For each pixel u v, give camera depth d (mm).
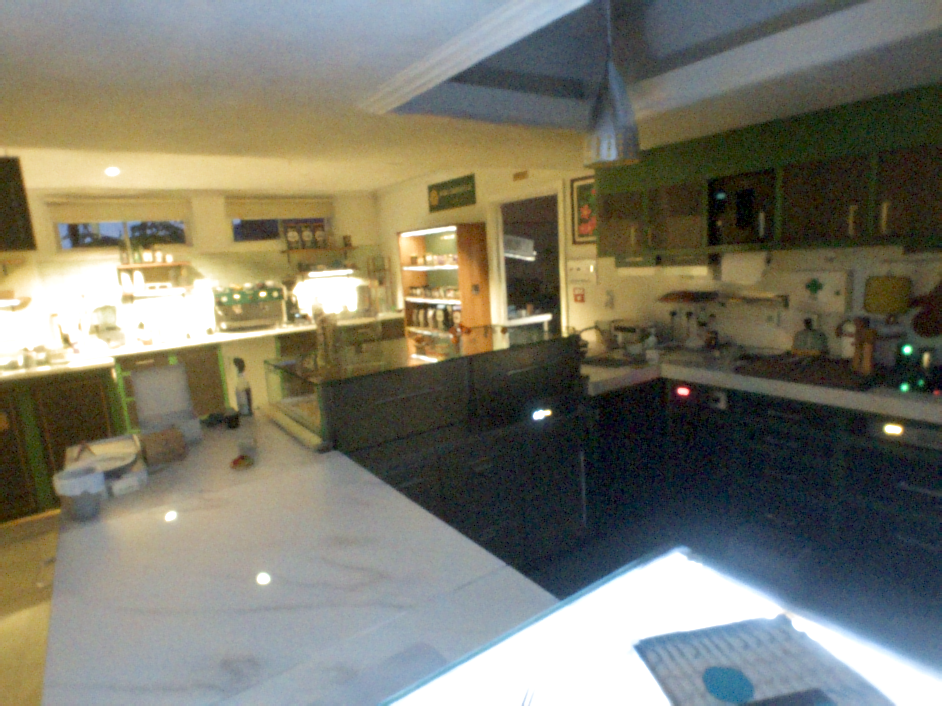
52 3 1090
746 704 447
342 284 6954
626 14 2356
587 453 2800
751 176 2823
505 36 1329
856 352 2436
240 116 1998
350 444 2068
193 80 1588
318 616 1055
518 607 1042
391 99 1803
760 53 1811
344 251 6923
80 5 1106
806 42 1697
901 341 2543
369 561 1236
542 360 2581
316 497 1594
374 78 1680
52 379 3469
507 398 2483
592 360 3267
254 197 6239
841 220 2511
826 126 2500
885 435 2215
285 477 1761
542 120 2310
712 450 2877
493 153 3096
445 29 1350
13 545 3387
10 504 3410
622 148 1687
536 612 1024
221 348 5649
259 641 995
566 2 1164
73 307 5235
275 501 1585
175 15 1179
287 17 1226
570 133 2689
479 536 2391
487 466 2433
